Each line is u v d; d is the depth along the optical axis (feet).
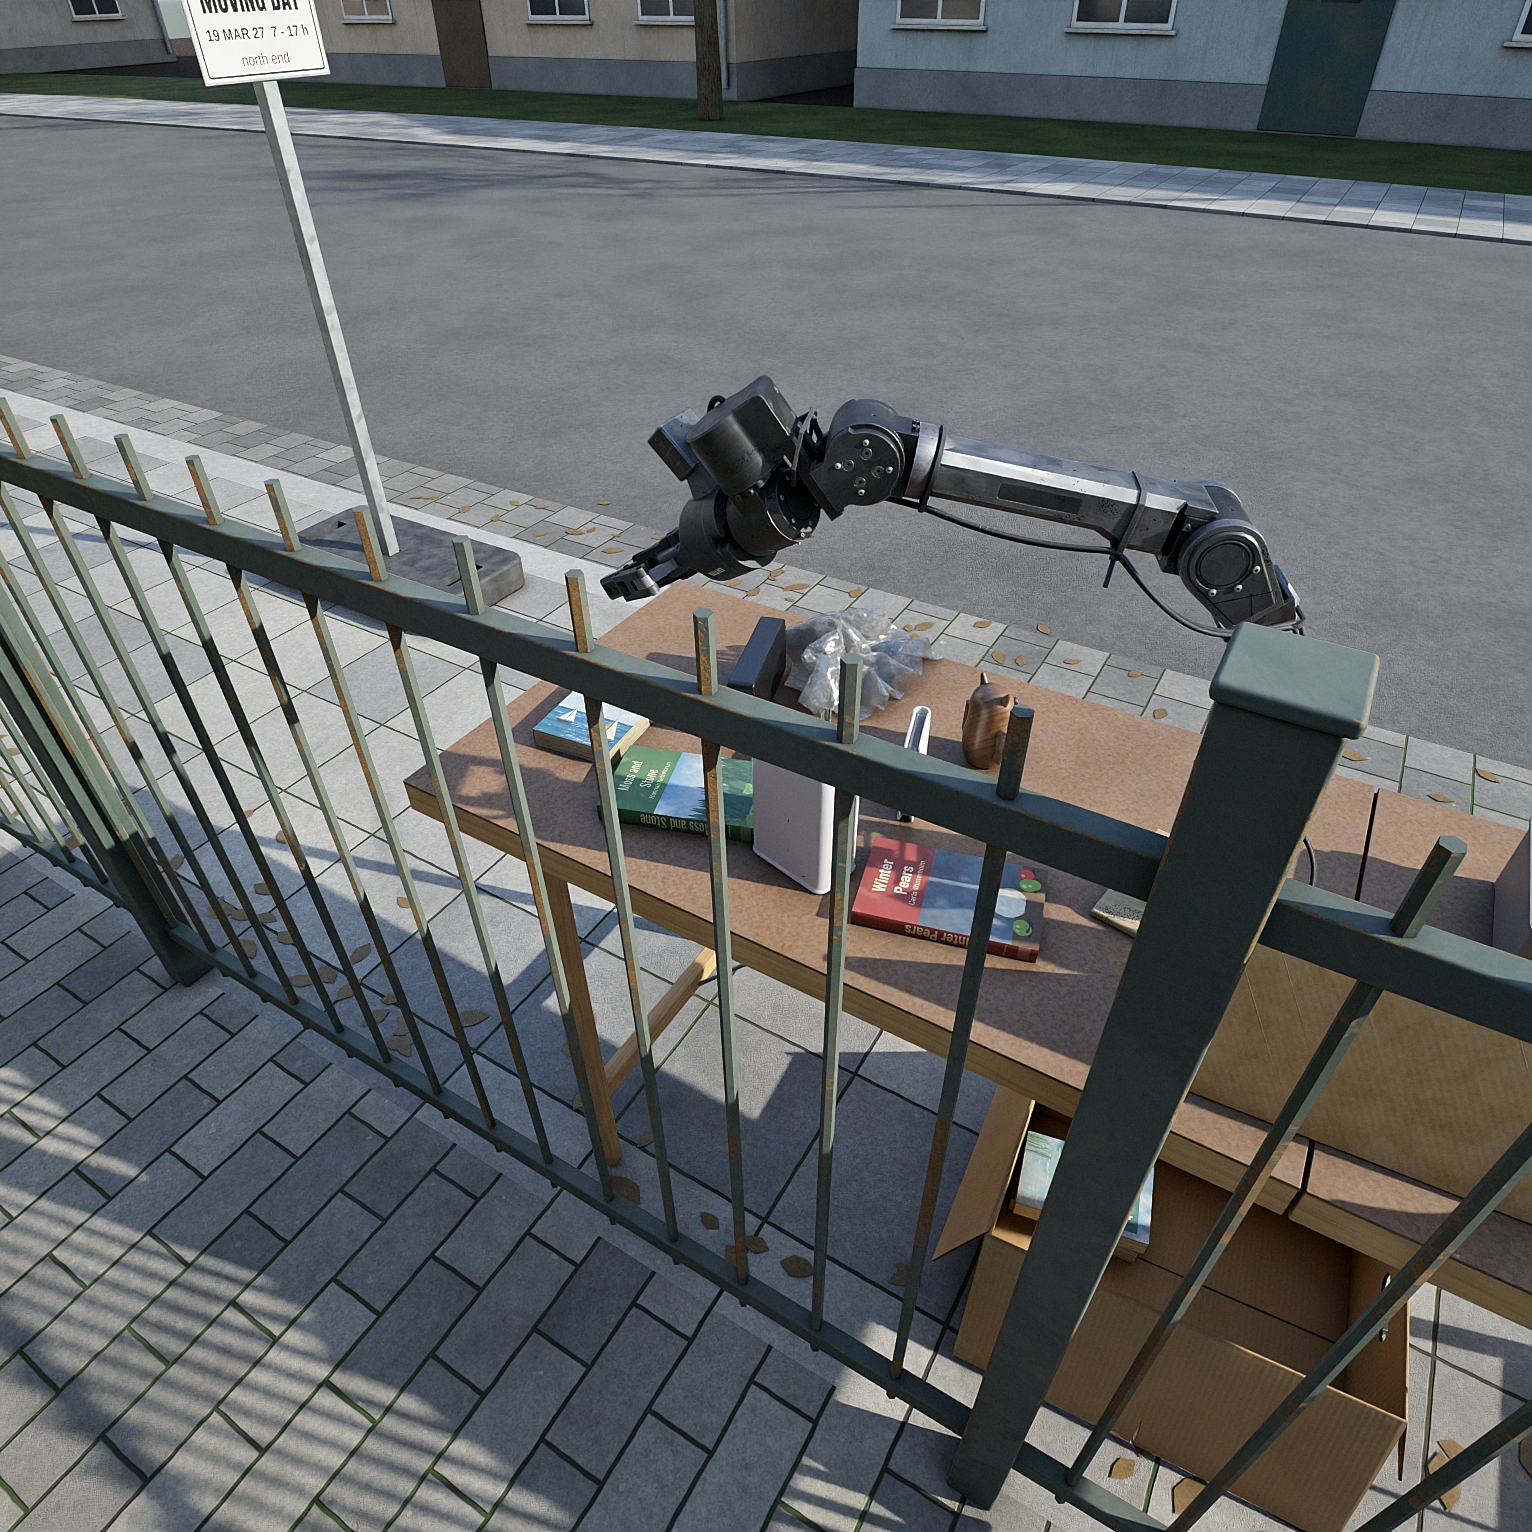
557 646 2.414
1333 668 1.527
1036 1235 2.637
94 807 5.184
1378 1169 2.548
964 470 2.343
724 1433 4.191
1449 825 3.575
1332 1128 2.578
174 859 6.940
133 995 6.018
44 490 3.394
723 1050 3.125
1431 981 1.669
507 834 3.614
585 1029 4.394
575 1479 4.061
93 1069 5.607
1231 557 2.342
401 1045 5.725
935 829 3.576
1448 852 1.550
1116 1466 4.078
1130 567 2.417
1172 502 2.351
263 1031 5.811
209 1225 4.900
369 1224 4.906
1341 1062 2.521
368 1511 3.972
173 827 4.752
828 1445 4.154
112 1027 5.833
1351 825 3.579
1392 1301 2.179
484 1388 4.329
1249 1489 3.943
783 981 3.209
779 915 3.256
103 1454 4.122
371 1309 4.589
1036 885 3.271
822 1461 4.108
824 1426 4.210
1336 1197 2.491
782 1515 3.961
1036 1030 2.896
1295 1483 3.844
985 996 2.993
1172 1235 4.823
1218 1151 2.594
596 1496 4.014
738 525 2.526
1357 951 1.713
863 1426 4.208
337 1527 3.929
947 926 3.134
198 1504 3.987
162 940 5.796
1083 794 3.723
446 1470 4.086
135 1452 4.129
